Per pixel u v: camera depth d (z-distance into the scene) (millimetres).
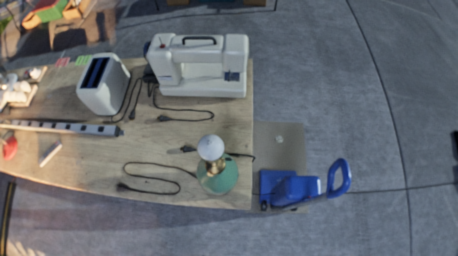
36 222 1513
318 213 1553
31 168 874
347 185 604
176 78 906
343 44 2306
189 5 2648
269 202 1532
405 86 2049
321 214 1548
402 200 1536
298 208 1573
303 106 1956
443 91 2024
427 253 1291
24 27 2837
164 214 1585
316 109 1940
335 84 2058
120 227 1536
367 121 1875
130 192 833
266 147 1793
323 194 753
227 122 957
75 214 1568
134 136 939
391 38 2390
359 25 2478
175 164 882
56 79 1110
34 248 1404
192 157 894
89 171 871
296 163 1727
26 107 1035
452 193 1495
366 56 2230
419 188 1573
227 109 984
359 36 2377
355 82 2069
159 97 1022
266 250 1455
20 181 1677
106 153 907
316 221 1527
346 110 1930
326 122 1882
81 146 923
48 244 1436
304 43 2303
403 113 1902
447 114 1883
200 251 1464
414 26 2555
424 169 1636
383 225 1464
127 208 1603
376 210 1524
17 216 1521
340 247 1425
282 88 2044
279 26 2427
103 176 862
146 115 983
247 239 1496
